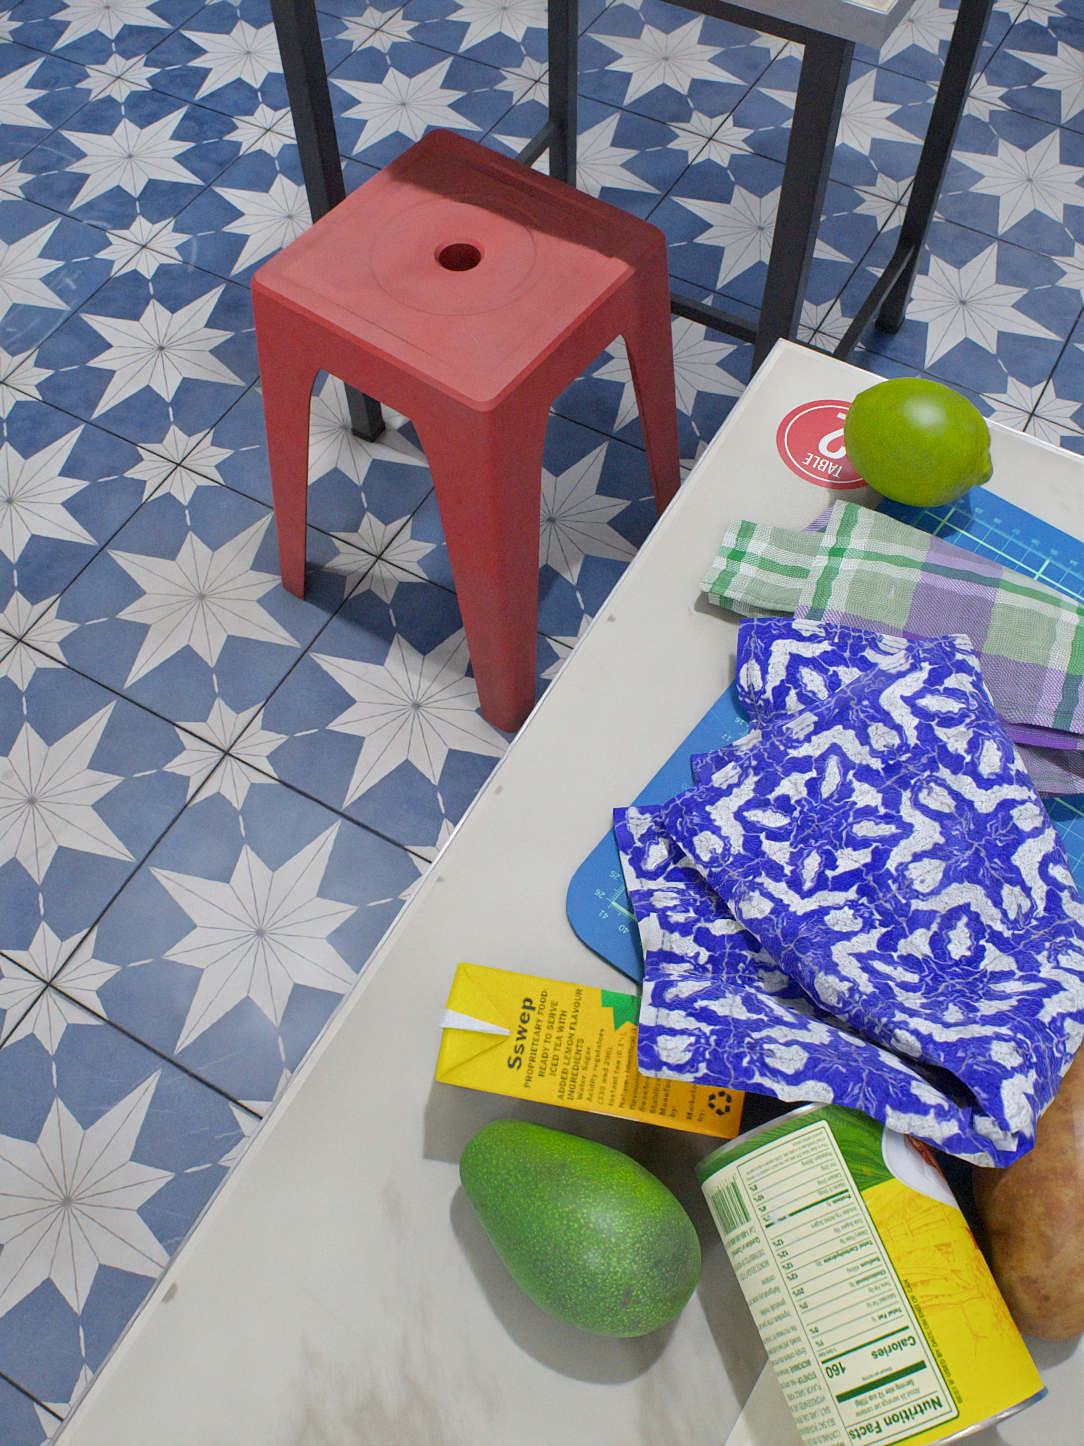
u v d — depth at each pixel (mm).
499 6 2098
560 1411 426
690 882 509
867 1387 366
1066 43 2038
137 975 1274
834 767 506
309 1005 1257
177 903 1312
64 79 2019
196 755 1398
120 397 1664
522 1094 431
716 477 628
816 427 643
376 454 1608
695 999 427
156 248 1809
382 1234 456
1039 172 1873
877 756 504
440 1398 429
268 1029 1245
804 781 506
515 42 2046
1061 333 1704
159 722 1419
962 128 1925
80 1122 1202
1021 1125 385
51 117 1969
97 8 2119
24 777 1387
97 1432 424
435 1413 427
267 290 1120
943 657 521
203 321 1732
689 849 505
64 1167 1181
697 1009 423
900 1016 422
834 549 586
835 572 574
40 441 1629
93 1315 1116
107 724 1418
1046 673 534
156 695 1436
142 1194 1168
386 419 1638
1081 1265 402
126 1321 1114
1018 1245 412
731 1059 405
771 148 1902
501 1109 478
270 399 1238
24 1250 1144
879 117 1939
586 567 1517
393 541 1540
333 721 1417
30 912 1308
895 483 583
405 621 1482
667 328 1237
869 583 564
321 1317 442
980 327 1710
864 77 1991
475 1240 455
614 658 576
